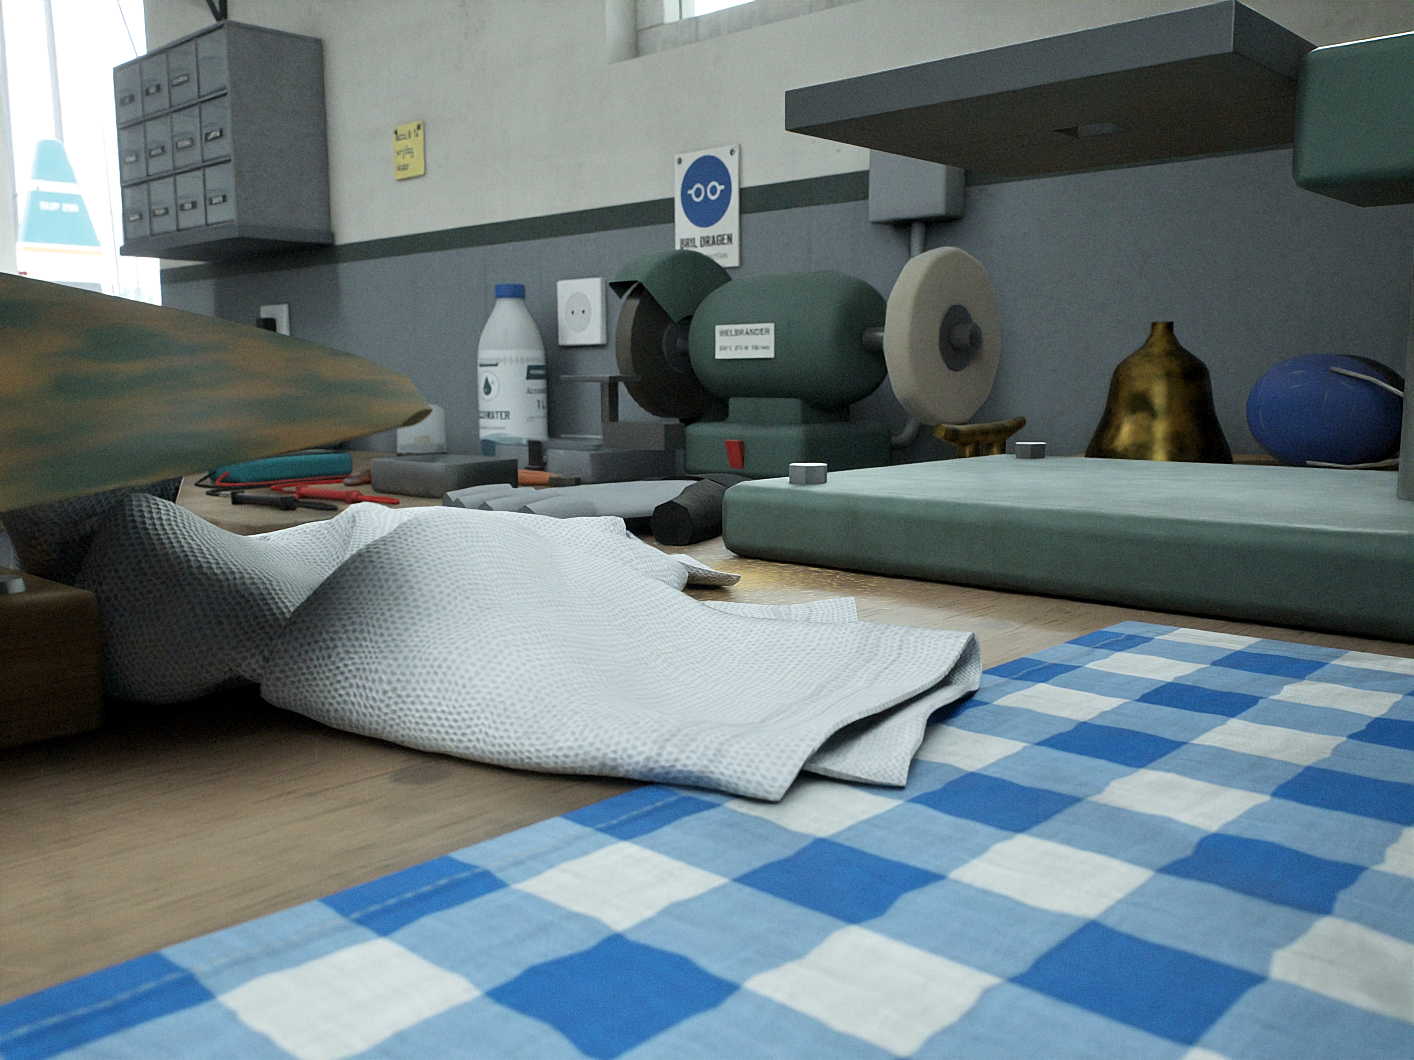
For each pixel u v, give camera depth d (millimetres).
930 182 1194
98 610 260
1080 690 280
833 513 449
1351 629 335
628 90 1514
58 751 243
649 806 208
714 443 1144
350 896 173
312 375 228
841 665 272
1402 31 946
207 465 177
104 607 260
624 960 153
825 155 1324
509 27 1653
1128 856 185
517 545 283
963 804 208
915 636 276
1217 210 1051
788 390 1115
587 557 313
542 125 1628
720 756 208
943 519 418
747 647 286
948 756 233
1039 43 403
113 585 259
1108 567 379
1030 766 227
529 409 1588
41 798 216
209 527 282
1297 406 840
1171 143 510
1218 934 159
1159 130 482
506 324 1577
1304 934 159
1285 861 183
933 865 182
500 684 229
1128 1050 132
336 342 2025
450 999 144
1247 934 159
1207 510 378
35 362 231
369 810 209
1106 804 207
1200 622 359
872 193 1241
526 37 1632
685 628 292
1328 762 228
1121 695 276
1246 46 370
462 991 146
